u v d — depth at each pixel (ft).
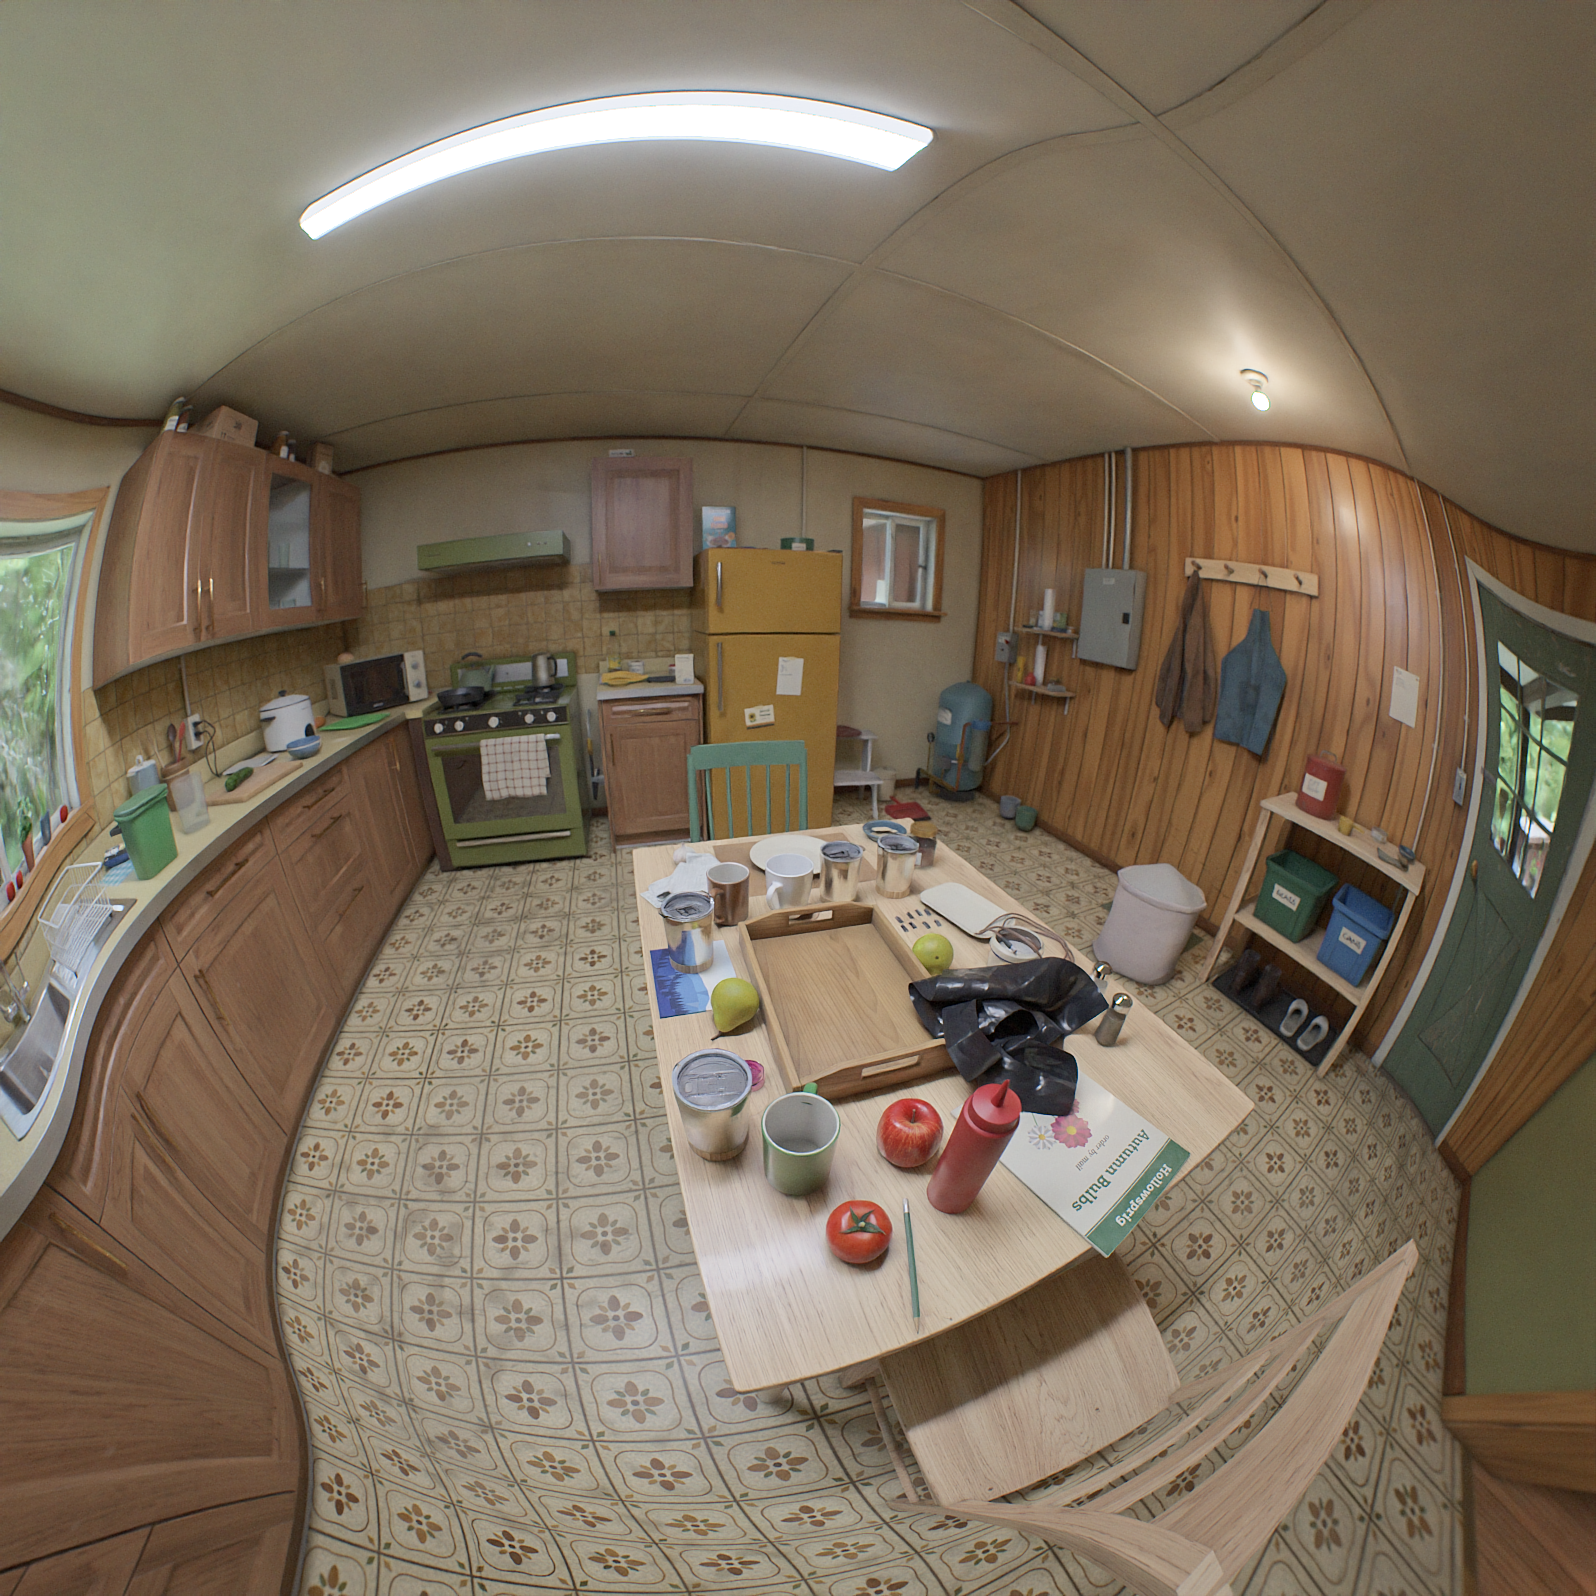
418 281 2.257
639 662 9.513
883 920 2.927
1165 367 3.484
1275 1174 2.584
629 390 6.138
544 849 8.605
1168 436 5.410
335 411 4.204
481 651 8.981
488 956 6.309
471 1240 2.817
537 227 2.090
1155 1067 1.888
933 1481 0.611
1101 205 1.208
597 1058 4.896
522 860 8.769
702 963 2.671
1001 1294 1.093
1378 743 3.529
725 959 2.798
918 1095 1.937
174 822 2.939
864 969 2.691
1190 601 6.130
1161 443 5.782
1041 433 6.901
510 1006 5.484
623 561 8.239
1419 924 2.705
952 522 10.649
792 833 4.371
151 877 2.004
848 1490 0.991
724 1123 1.553
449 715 7.333
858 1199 1.507
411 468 7.221
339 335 2.488
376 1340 1.522
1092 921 7.147
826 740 9.270
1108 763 8.523
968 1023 1.937
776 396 6.644
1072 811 9.535
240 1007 2.765
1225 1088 1.656
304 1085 3.387
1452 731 2.040
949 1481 0.579
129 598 1.638
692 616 9.570
